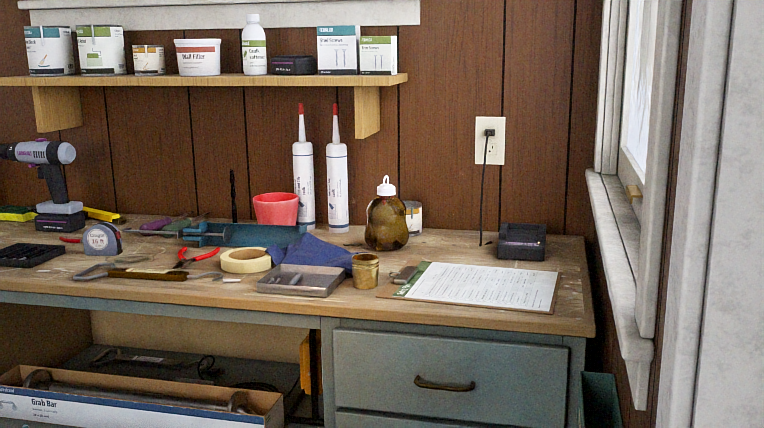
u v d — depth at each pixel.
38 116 1.772
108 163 1.941
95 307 1.388
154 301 1.329
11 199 2.045
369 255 1.351
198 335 1.983
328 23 1.692
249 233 1.614
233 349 1.967
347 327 1.267
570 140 1.634
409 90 1.696
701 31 0.439
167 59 1.826
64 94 1.848
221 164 1.860
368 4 1.659
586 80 1.595
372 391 1.262
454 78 1.664
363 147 1.757
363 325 1.258
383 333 1.234
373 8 1.659
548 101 1.626
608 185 1.379
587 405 1.045
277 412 1.562
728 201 0.441
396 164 1.747
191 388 1.643
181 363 1.912
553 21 1.583
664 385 0.516
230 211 1.886
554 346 1.171
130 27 1.817
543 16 1.585
